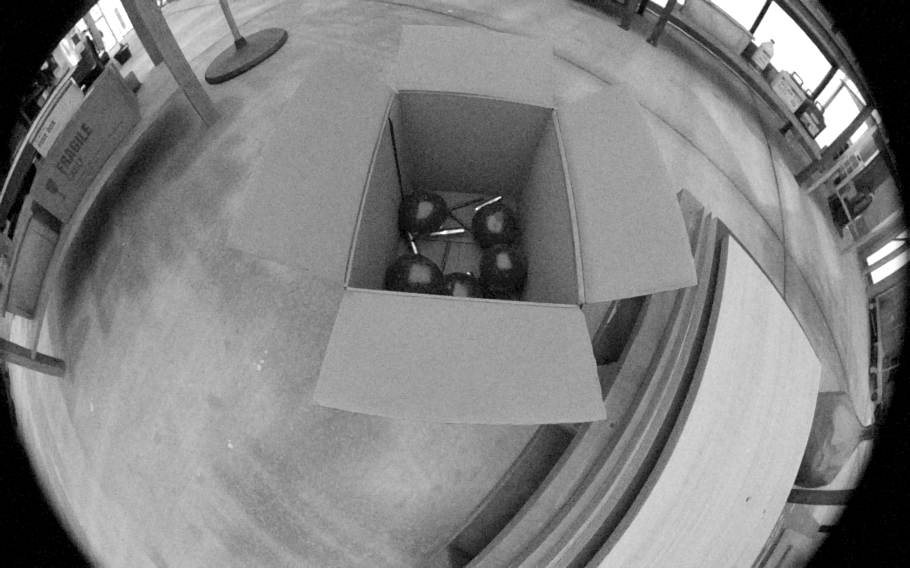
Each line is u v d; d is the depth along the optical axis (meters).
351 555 0.321
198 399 0.391
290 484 0.360
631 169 0.236
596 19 0.940
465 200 0.528
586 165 0.274
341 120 0.262
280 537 0.319
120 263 0.470
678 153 0.631
